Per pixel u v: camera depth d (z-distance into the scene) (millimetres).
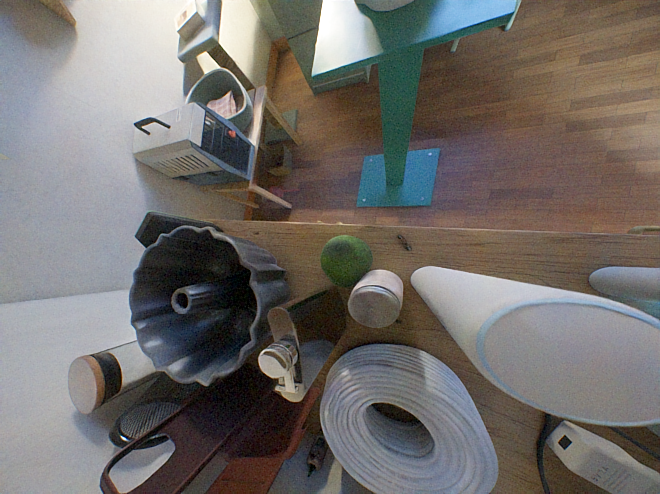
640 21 675
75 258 633
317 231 248
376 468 155
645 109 661
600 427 146
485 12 234
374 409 196
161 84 764
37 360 323
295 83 1251
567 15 750
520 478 162
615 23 698
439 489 138
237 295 236
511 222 790
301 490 184
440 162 901
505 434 167
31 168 531
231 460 168
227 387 238
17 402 245
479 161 842
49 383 279
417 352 182
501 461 167
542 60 773
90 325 457
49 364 317
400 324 204
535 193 764
